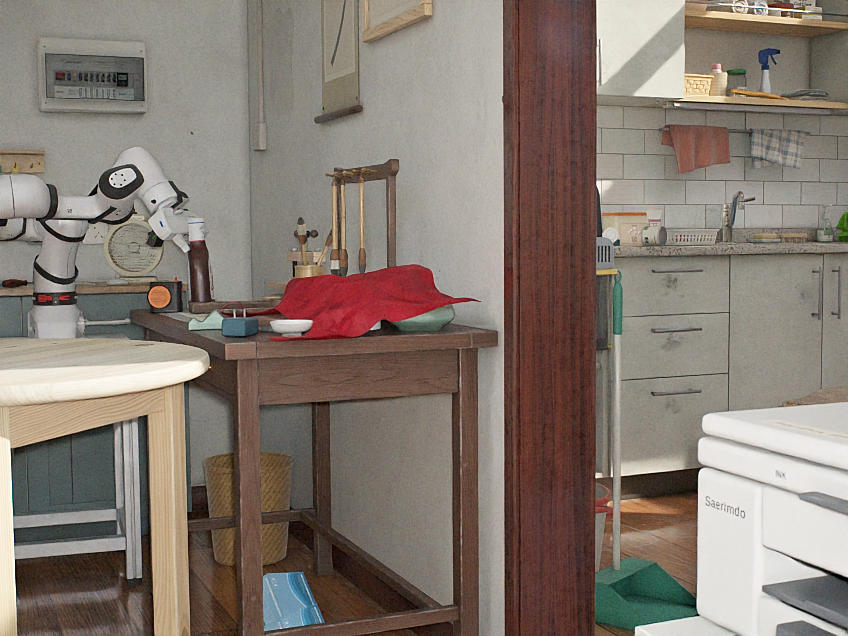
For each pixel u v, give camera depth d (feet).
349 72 10.288
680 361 13.710
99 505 11.951
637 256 13.463
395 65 9.336
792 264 14.268
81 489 11.888
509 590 7.725
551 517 7.734
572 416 7.747
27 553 10.244
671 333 13.636
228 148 13.397
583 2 7.583
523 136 7.474
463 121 8.222
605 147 15.298
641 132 15.500
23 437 5.796
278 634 7.481
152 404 6.815
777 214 16.463
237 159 13.446
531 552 7.691
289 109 11.993
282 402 7.394
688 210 15.869
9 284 11.619
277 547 11.271
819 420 3.365
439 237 8.670
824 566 3.043
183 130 13.183
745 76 16.149
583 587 7.866
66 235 10.443
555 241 7.613
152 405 6.815
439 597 8.908
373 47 9.764
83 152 12.772
